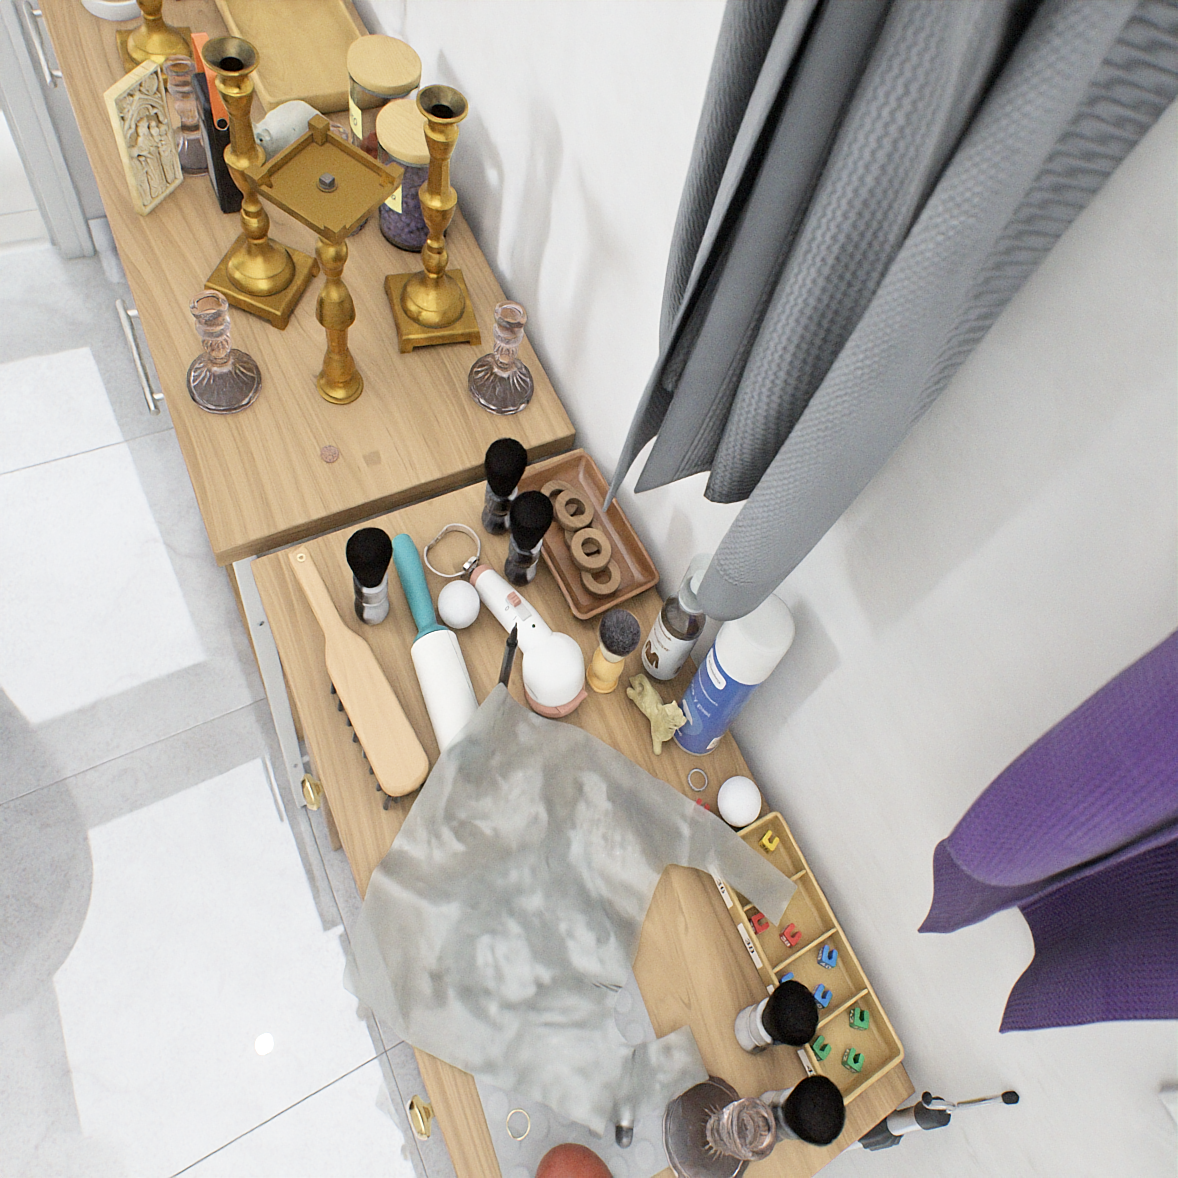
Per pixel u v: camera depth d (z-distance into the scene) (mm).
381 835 779
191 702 1604
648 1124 716
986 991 677
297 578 840
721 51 463
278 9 1263
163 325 978
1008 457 525
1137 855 508
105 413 1838
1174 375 427
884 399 441
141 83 965
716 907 813
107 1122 1298
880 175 396
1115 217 431
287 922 1472
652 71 730
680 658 859
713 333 501
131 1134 1297
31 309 1915
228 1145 1316
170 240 1035
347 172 805
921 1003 758
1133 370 444
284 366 987
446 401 1013
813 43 373
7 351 1855
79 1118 1293
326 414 970
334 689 822
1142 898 500
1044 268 471
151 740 1559
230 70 845
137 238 1026
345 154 815
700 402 552
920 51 356
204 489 897
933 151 357
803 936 813
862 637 693
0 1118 1274
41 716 1537
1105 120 390
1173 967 452
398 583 895
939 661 625
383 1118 1374
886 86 373
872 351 417
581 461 995
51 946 1384
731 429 556
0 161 2085
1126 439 457
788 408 516
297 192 780
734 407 546
